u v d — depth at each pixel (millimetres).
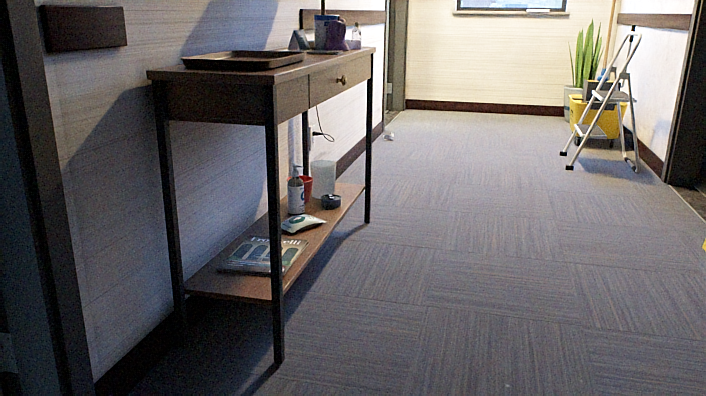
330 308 1909
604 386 1526
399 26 5435
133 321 1492
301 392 1488
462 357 1647
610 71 3770
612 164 3771
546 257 2327
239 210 2083
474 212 2839
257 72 1392
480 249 2398
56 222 1169
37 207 1129
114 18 1295
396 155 3941
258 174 2228
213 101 1431
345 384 1522
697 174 3293
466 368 1597
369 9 3875
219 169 1899
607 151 4126
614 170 3628
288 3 2387
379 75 4405
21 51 1047
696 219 2778
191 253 1762
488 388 1513
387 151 4050
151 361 1570
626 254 2365
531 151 4099
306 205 2334
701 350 1695
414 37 5589
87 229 1287
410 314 1877
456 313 1887
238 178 2051
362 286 2064
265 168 2293
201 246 1822
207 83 1420
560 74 5378
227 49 1882
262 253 1845
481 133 4686
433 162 3770
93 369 1350
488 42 5443
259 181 2244
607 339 1747
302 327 1793
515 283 2100
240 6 1949
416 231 2585
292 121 2559
